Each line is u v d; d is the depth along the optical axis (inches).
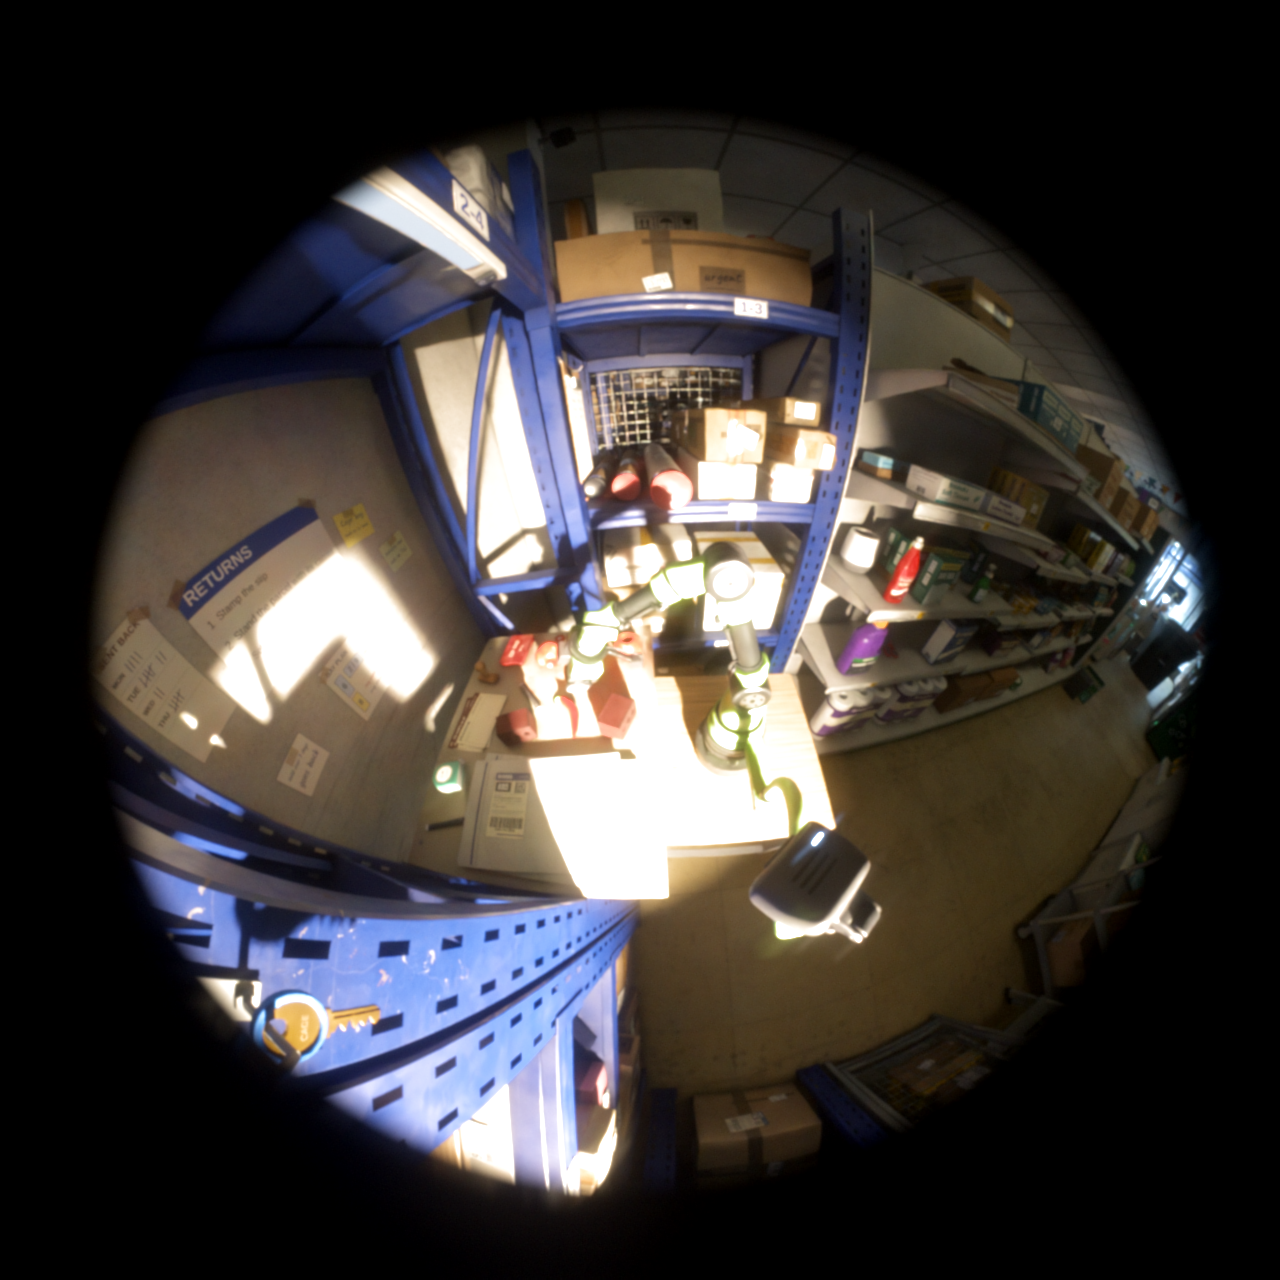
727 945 29.72
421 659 24.37
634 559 34.72
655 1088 12.59
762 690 18.70
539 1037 5.10
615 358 34.56
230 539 5.83
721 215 9.58
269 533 8.39
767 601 39.60
